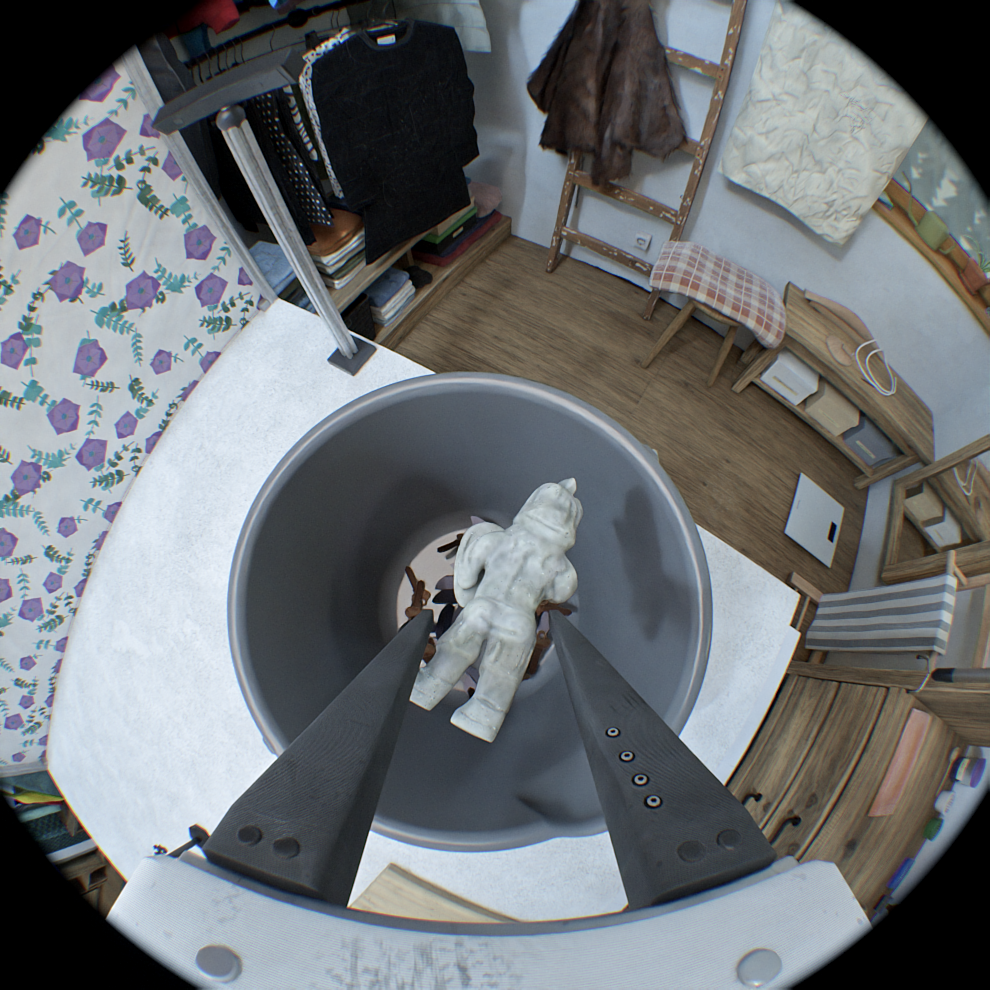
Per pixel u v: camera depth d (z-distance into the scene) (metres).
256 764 0.397
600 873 0.348
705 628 0.221
